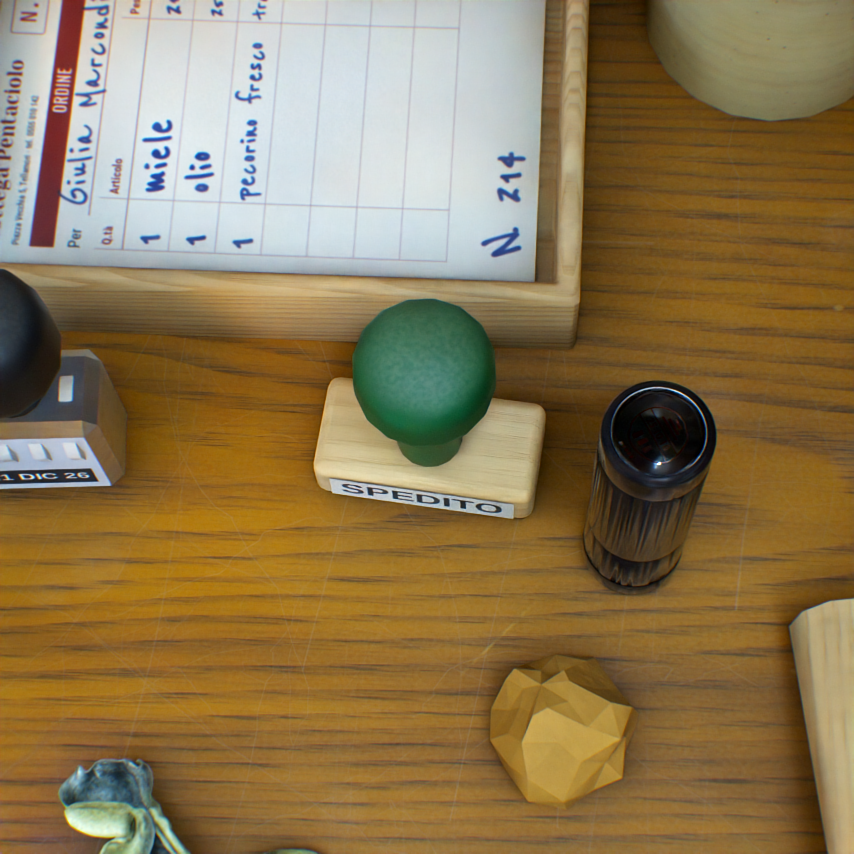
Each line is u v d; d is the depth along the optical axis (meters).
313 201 0.492
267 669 0.455
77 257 0.488
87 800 0.441
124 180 0.496
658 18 0.497
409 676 0.453
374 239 0.487
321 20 0.511
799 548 0.461
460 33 0.508
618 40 0.513
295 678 0.454
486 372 0.406
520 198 0.490
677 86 0.507
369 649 0.456
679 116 0.504
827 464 0.468
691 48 0.488
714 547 0.462
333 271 0.485
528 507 0.452
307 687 0.453
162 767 0.448
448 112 0.500
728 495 0.466
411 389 0.400
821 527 0.463
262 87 0.504
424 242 0.487
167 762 0.448
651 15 0.502
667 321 0.483
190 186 0.495
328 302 0.461
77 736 0.451
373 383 0.404
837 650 0.427
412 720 0.449
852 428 0.471
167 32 0.511
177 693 0.454
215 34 0.510
